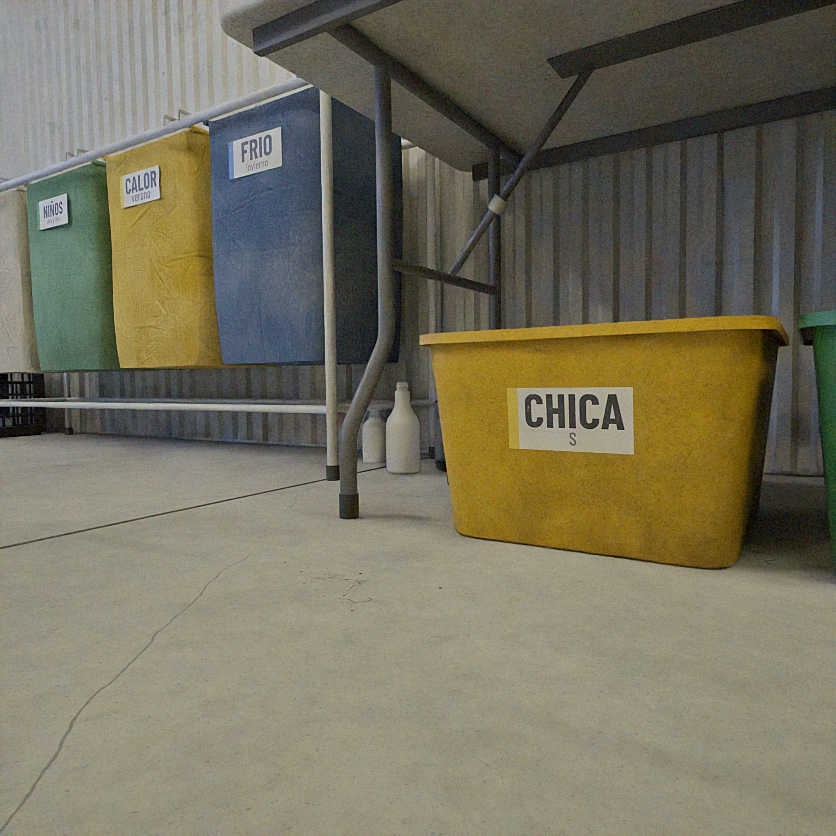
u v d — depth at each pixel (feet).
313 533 2.625
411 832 0.877
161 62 7.025
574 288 4.619
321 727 1.147
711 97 3.657
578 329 2.117
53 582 2.013
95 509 3.190
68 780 1.002
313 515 2.981
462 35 2.968
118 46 7.366
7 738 1.123
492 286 4.141
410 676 1.341
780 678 1.312
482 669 1.369
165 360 5.132
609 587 1.898
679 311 4.248
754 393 1.986
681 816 0.902
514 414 2.328
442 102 3.519
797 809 0.914
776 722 1.145
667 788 0.964
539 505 2.328
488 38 2.997
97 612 1.742
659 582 1.939
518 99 3.652
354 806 0.932
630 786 0.970
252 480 4.082
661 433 2.060
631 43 3.027
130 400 7.280
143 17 7.128
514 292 4.901
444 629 1.593
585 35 2.982
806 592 1.833
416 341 5.425
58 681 1.338
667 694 1.251
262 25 2.848
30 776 1.013
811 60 3.243
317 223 4.212
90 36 7.709
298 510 3.103
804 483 3.708
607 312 4.501
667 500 2.080
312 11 2.690
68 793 0.970
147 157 5.059
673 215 4.232
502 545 2.397
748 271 4.012
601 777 0.993
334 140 4.227
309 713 1.196
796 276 3.889
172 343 5.051
